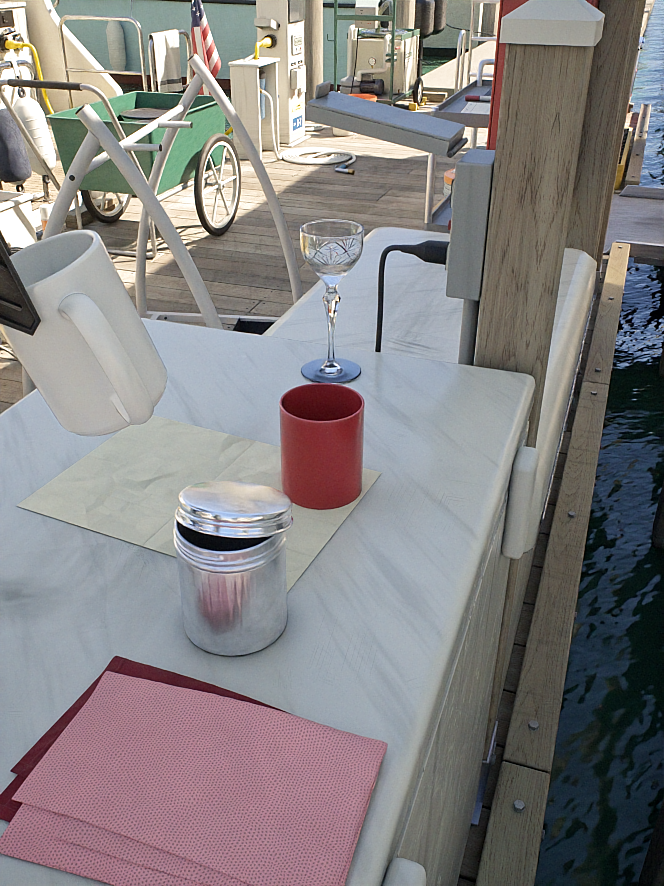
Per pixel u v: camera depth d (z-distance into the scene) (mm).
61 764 566
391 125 1017
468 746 1051
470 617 788
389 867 535
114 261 4102
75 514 821
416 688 632
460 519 817
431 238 2333
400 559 764
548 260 1033
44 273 594
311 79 8047
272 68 5991
